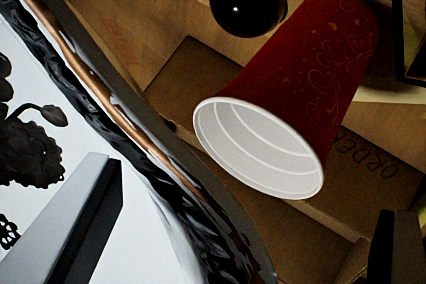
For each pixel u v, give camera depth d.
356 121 0.530
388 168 0.532
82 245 0.102
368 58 0.435
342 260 0.655
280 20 0.481
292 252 0.650
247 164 0.443
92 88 0.079
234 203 0.081
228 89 0.395
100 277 0.157
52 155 0.145
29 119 0.142
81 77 0.078
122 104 0.079
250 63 0.414
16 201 0.155
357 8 0.429
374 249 0.107
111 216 0.114
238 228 0.080
